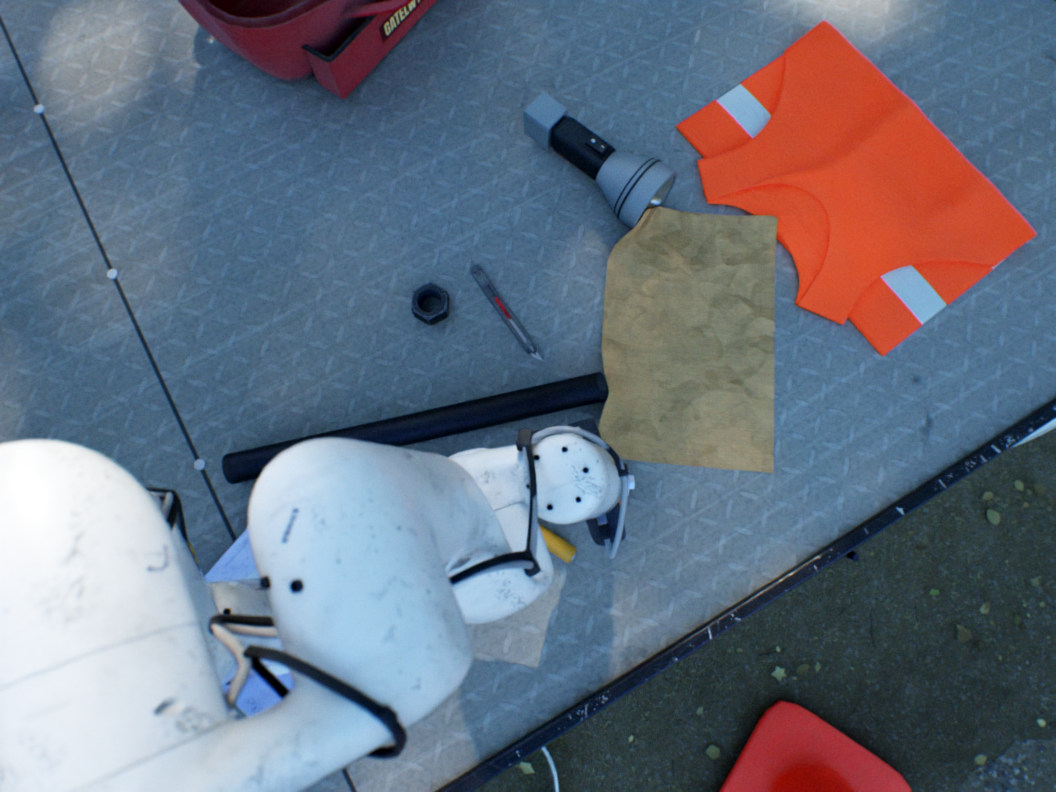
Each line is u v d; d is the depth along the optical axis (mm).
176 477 838
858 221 921
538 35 996
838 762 1626
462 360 878
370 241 915
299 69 922
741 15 1009
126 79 970
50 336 879
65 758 221
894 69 991
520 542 552
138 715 234
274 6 988
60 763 220
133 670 240
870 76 949
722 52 993
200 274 901
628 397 864
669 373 876
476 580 456
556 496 541
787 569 822
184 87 968
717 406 867
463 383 871
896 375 881
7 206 921
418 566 311
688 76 982
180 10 999
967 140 965
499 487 558
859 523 836
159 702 241
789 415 867
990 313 903
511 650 796
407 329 887
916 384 878
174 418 856
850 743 1639
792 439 859
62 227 915
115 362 872
